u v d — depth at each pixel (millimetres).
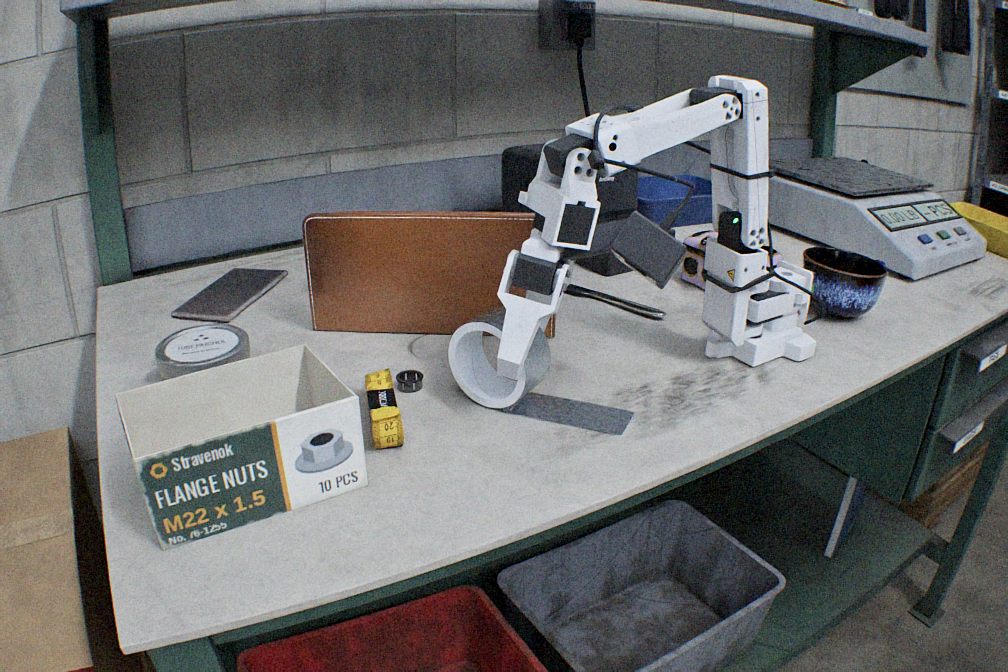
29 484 736
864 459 970
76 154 810
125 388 595
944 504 1641
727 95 514
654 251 487
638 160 506
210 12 831
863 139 1611
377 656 1032
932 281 872
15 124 747
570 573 1181
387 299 687
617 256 523
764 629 1160
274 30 886
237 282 823
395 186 1044
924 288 845
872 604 1447
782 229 1076
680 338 696
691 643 946
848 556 1319
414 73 1012
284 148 961
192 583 379
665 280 487
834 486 1549
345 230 659
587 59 1145
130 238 873
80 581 602
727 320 611
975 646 1250
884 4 1379
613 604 1245
